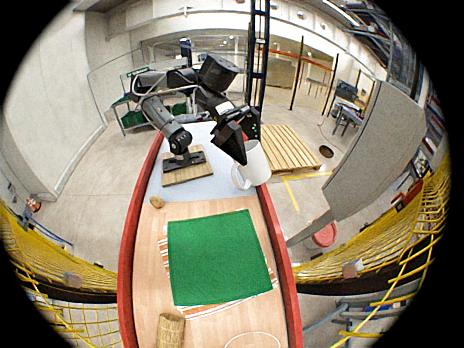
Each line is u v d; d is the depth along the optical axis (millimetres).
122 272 230
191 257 317
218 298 239
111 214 1314
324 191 416
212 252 329
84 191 1525
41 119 720
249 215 407
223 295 245
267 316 194
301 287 275
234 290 254
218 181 505
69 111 1550
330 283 169
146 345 96
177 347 103
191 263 305
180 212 418
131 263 284
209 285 265
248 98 2302
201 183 500
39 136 764
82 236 1016
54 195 1247
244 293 247
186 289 253
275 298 229
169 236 356
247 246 338
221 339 150
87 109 2210
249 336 153
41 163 901
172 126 429
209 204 439
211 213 417
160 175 529
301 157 1802
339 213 330
